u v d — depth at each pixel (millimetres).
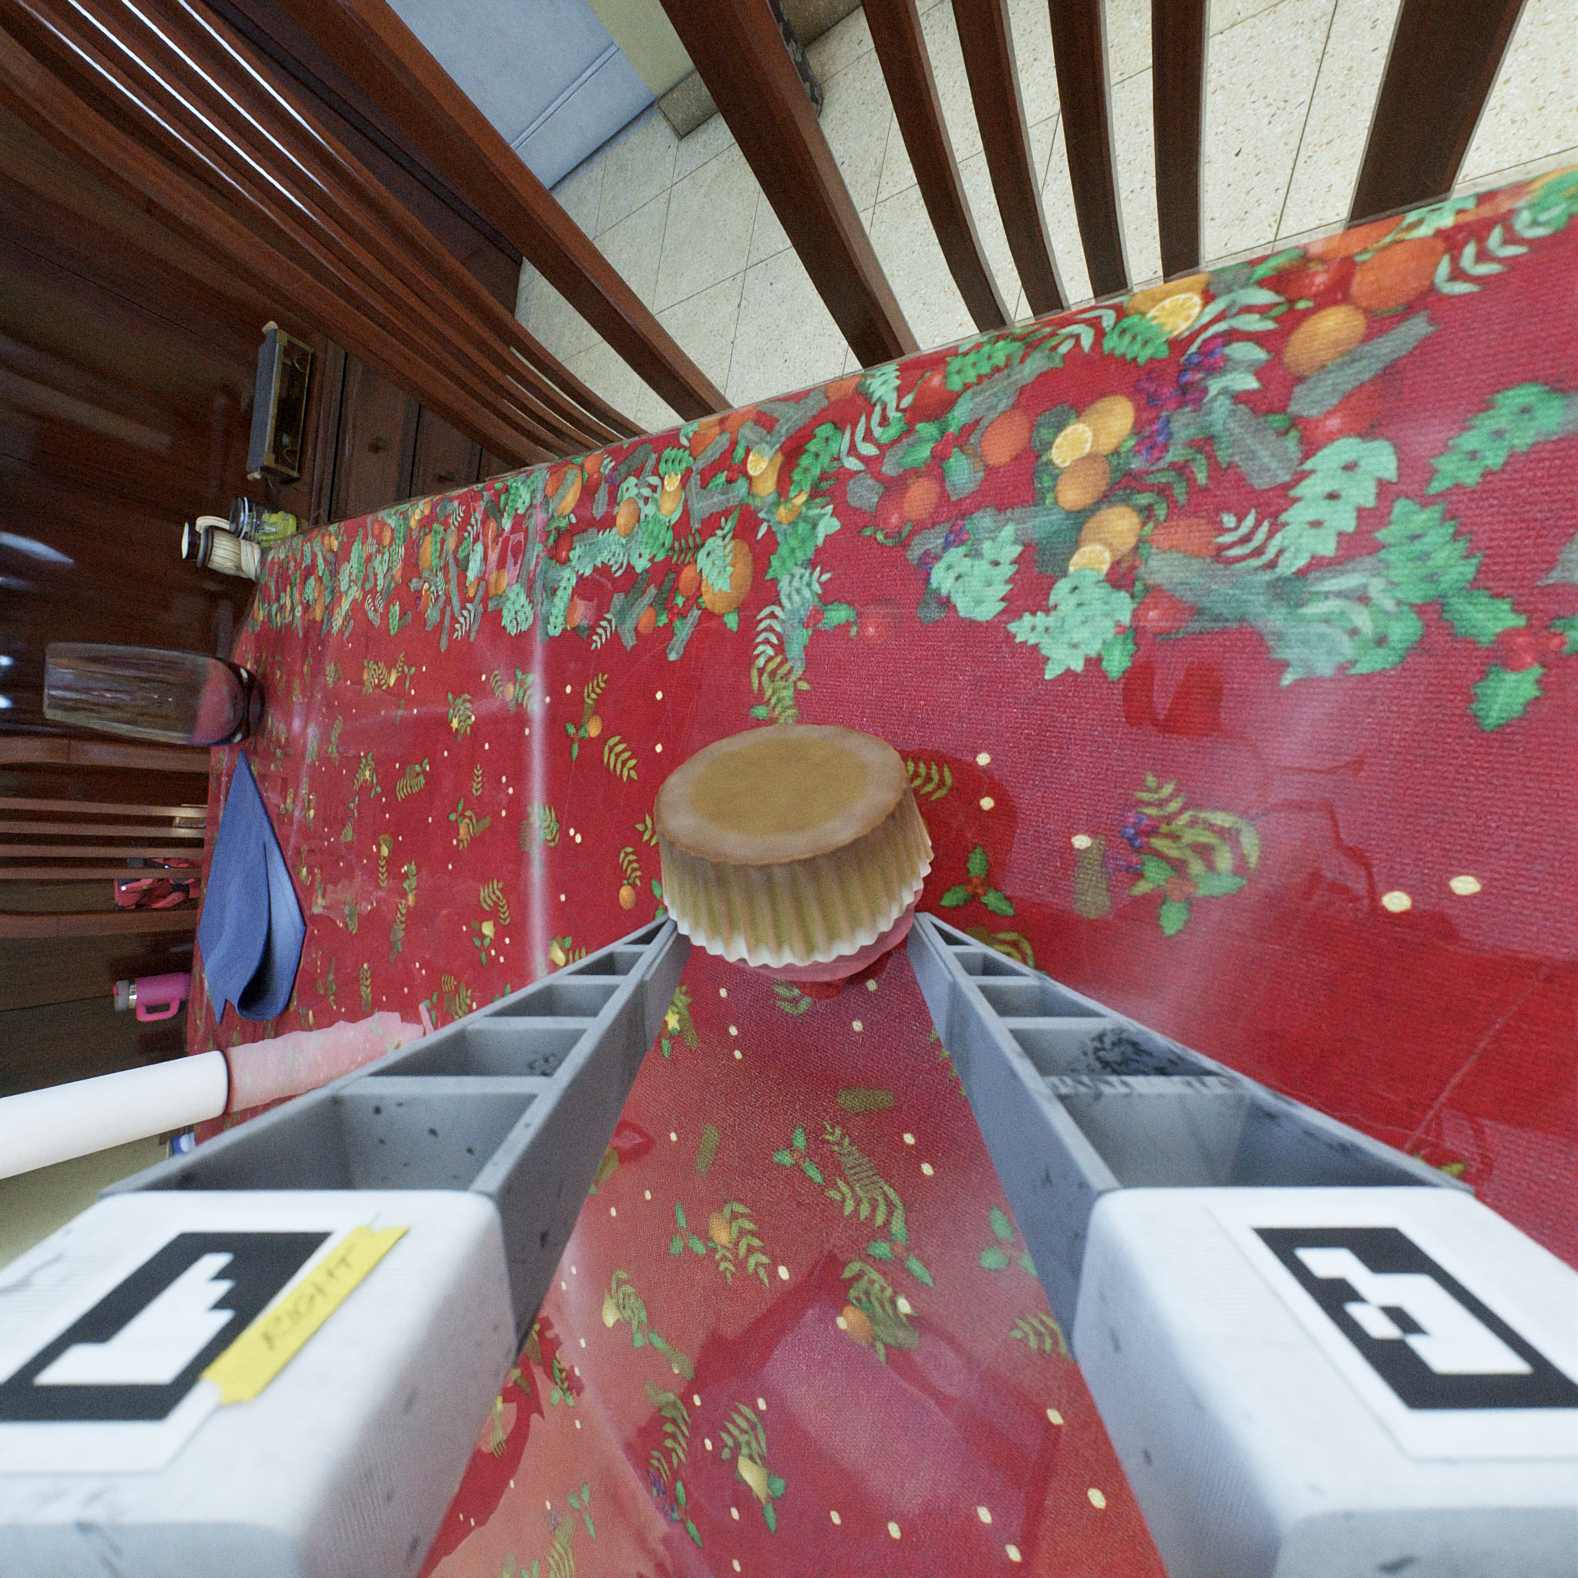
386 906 376
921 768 157
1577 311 90
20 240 1137
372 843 393
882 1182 161
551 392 526
